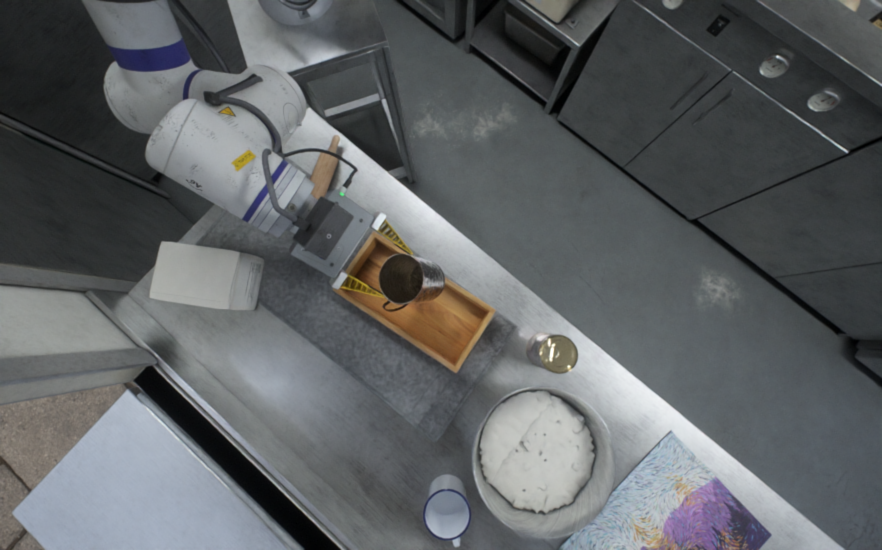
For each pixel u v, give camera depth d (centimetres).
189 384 67.9
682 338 165.5
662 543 71.0
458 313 76.1
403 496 72.6
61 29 111.6
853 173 106.0
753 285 168.8
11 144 102.1
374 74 150.5
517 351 76.6
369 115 181.0
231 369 76.2
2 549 154.7
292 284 78.2
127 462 64.6
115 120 140.6
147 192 158.0
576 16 138.1
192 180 41.9
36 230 76.7
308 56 87.6
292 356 76.5
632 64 126.4
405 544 71.4
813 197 120.0
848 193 111.4
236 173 42.5
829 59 87.7
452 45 186.3
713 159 134.6
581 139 179.0
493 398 75.2
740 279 169.2
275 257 79.0
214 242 79.5
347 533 64.9
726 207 148.6
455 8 162.8
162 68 46.5
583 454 67.7
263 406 75.1
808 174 115.1
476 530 71.7
